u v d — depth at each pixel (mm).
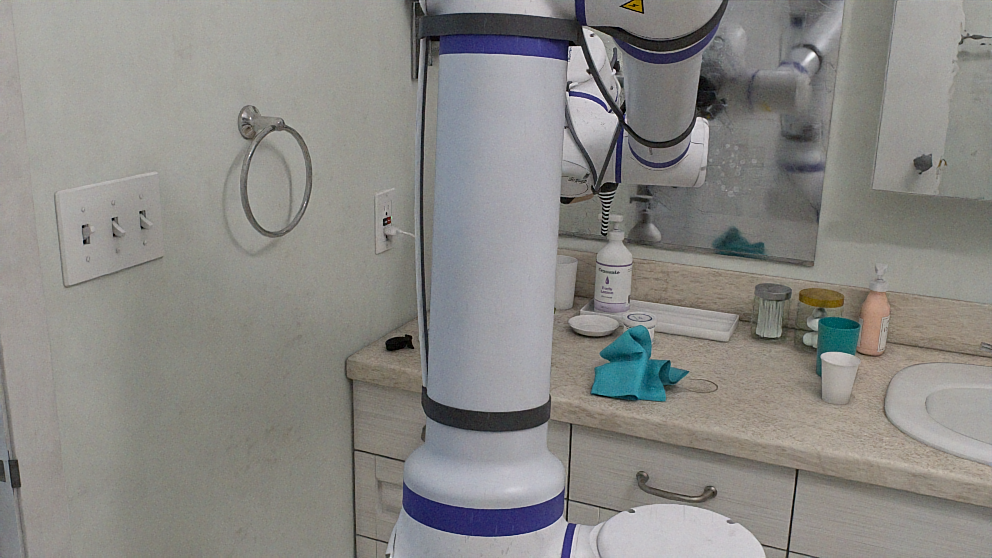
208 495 1430
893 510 1412
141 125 1211
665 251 2032
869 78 1792
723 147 1925
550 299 894
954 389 1629
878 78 1786
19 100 1030
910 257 1840
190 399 1365
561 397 1579
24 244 1060
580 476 1609
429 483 885
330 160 1605
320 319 1642
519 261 858
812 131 1850
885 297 1793
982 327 1799
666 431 1510
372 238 1763
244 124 1379
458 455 886
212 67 1315
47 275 1110
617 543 906
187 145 1291
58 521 1157
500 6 820
